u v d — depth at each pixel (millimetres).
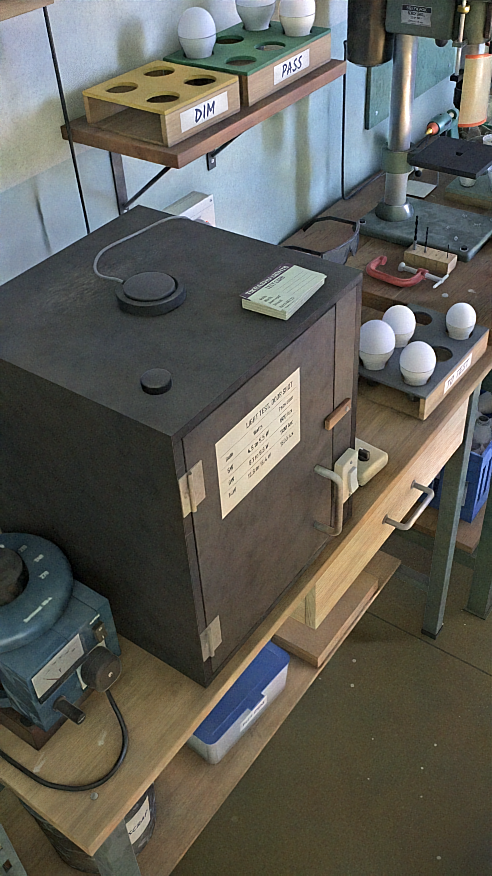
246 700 1596
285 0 1300
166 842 1496
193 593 903
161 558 901
